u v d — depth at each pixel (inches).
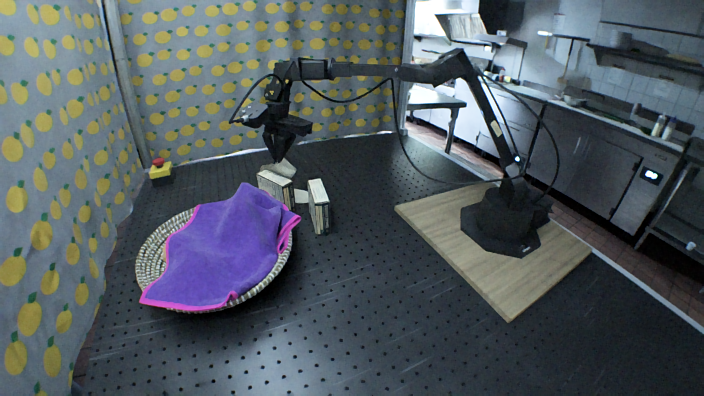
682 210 66.79
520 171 19.23
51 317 10.83
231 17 29.81
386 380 13.41
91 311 14.44
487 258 20.93
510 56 121.88
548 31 99.35
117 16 22.43
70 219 14.95
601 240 71.71
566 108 78.45
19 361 7.73
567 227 78.00
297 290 18.83
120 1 22.81
